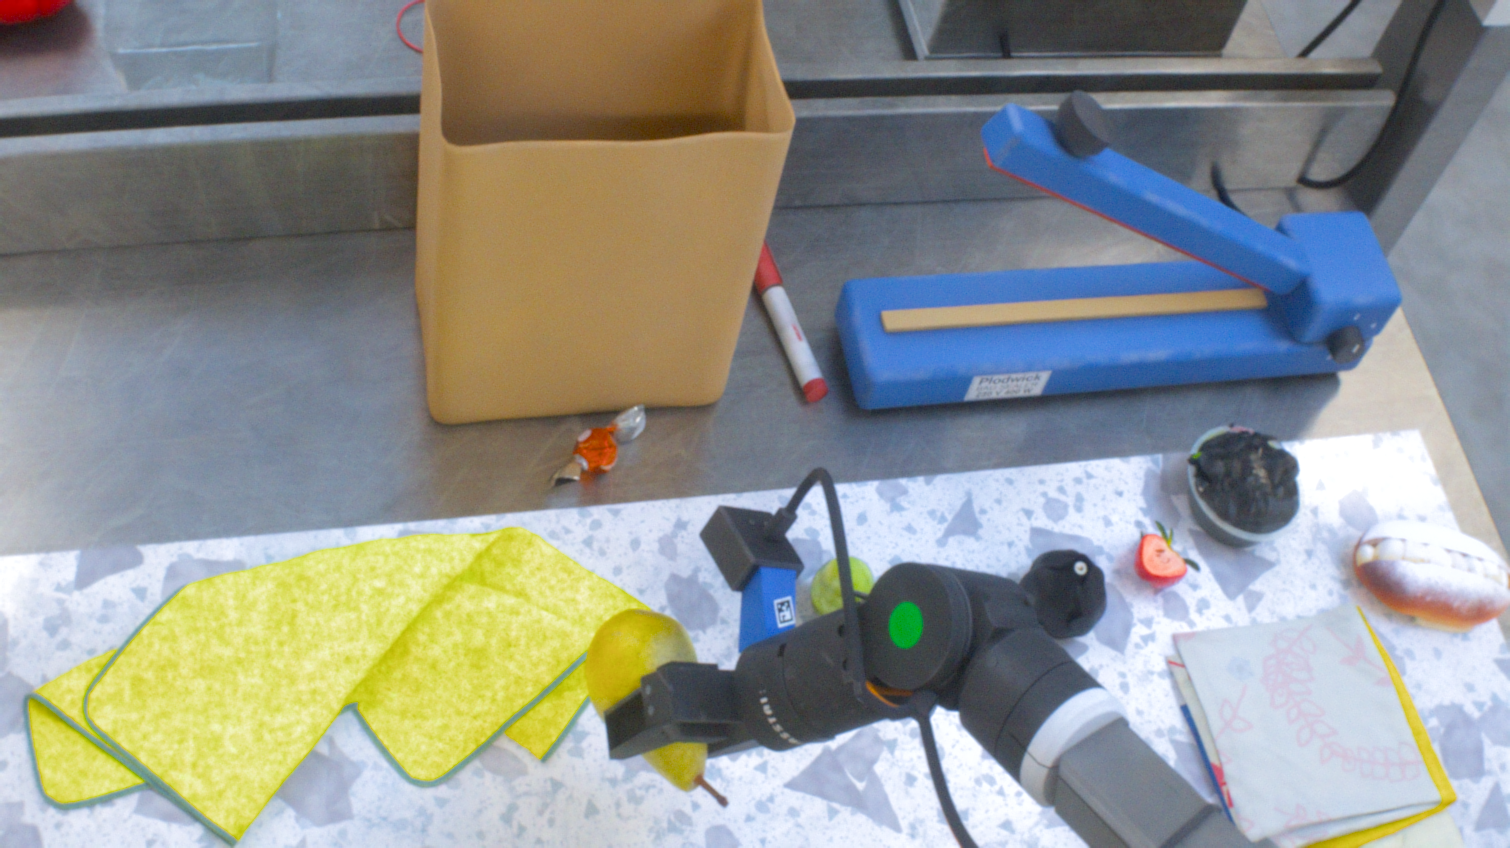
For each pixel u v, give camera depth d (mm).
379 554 1113
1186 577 1236
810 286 1317
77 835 1004
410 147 1213
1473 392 2468
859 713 879
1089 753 778
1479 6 1257
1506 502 2371
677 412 1238
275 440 1170
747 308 1296
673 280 1120
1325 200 1465
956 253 1359
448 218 1026
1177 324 1294
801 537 1199
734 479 1217
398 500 1163
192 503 1134
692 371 1205
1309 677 1191
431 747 1072
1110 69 1354
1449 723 1208
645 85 1146
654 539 1179
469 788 1064
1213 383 1336
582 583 1144
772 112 1068
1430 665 1231
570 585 1143
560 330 1138
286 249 1254
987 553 1218
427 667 1091
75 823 1007
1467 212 2666
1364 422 1343
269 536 1130
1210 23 1460
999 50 1438
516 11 1071
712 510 1198
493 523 1164
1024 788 796
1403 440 1338
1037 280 1292
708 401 1235
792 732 908
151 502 1129
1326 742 1163
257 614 1082
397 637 1085
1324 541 1273
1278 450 1262
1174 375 1299
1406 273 2569
